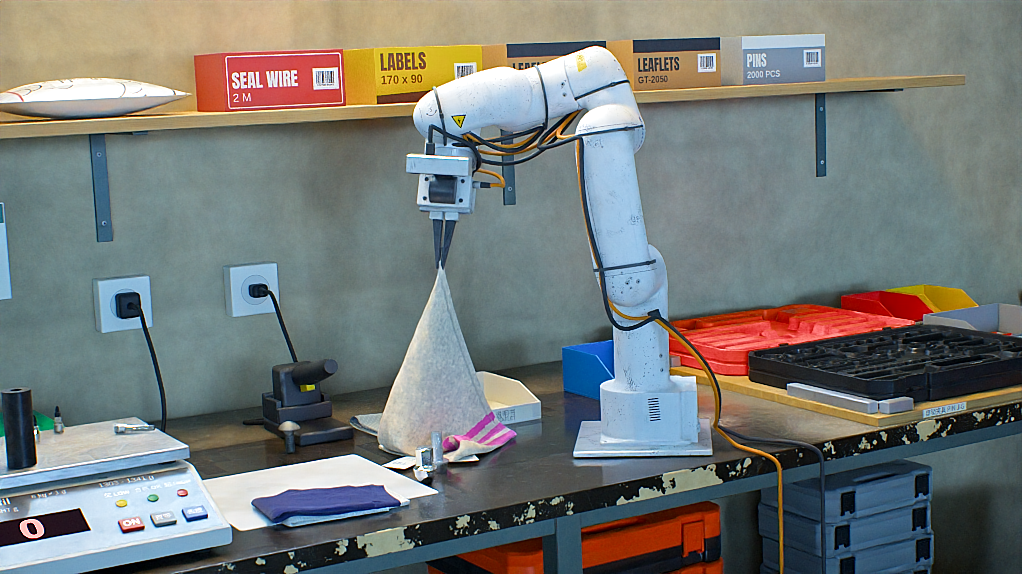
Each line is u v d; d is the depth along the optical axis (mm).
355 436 2411
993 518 3647
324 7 2679
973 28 3461
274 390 2453
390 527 1918
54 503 1824
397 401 2265
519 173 2907
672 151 3079
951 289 3169
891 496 3024
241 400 2672
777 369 2556
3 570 1707
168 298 2589
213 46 2586
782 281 3254
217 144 2606
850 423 2362
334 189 2721
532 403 2472
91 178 2505
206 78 2466
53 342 2500
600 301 3027
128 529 1797
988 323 3043
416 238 2811
